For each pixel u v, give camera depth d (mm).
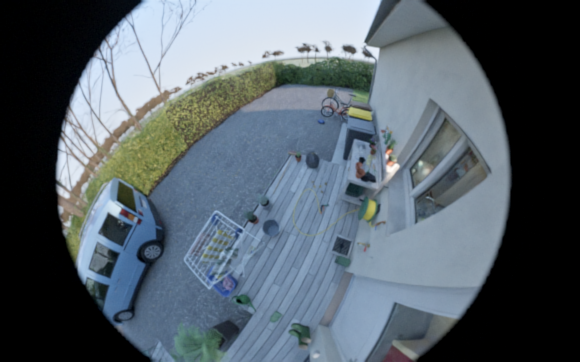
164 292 1291
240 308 1285
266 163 3140
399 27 387
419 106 688
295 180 2696
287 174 2825
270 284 1537
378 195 1494
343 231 1900
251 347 800
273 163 3104
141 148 2735
